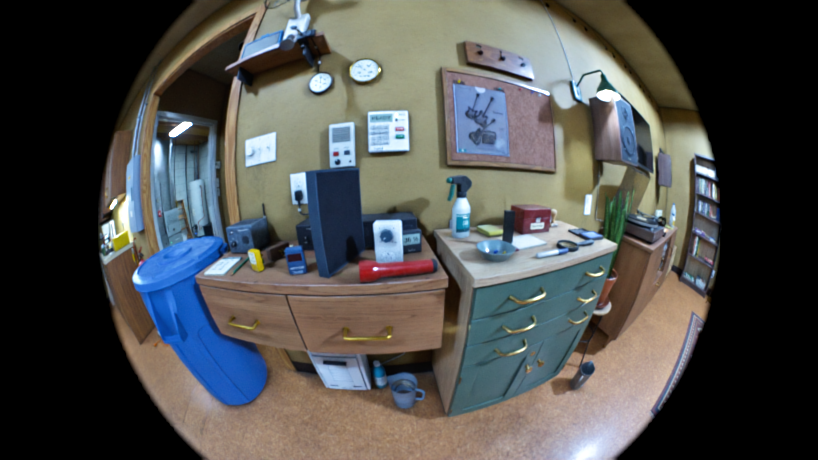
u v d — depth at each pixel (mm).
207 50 417
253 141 631
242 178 665
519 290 470
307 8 475
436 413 727
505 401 721
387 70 642
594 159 837
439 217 808
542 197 845
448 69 647
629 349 610
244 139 624
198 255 551
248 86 558
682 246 809
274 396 692
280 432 465
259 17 412
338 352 493
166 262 409
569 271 488
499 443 468
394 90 668
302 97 625
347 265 543
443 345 745
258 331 452
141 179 439
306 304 445
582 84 712
